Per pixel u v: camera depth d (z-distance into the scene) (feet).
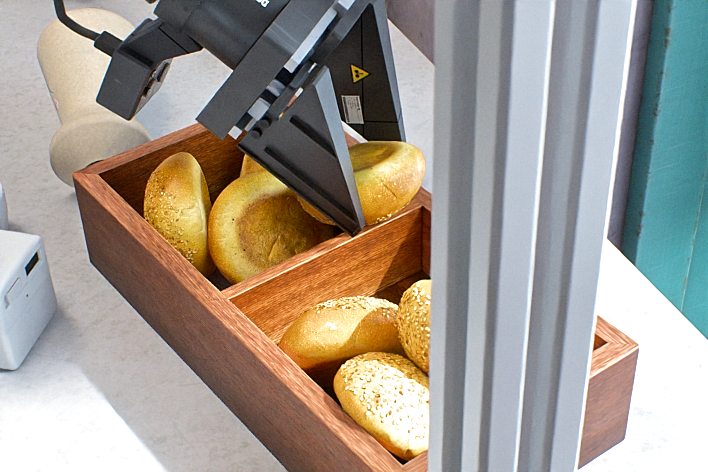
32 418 2.299
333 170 2.205
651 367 2.368
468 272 0.651
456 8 0.554
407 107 3.083
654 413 2.276
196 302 2.216
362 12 2.299
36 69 3.261
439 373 0.703
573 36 0.549
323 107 2.083
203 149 2.633
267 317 2.286
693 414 2.272
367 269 2.392
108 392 2.347
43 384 2.367
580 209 0.598
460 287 0.655
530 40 0.525
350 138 2.576
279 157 2.223
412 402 1.943
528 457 0.723
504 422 0.669
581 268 0.623
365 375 1.975
